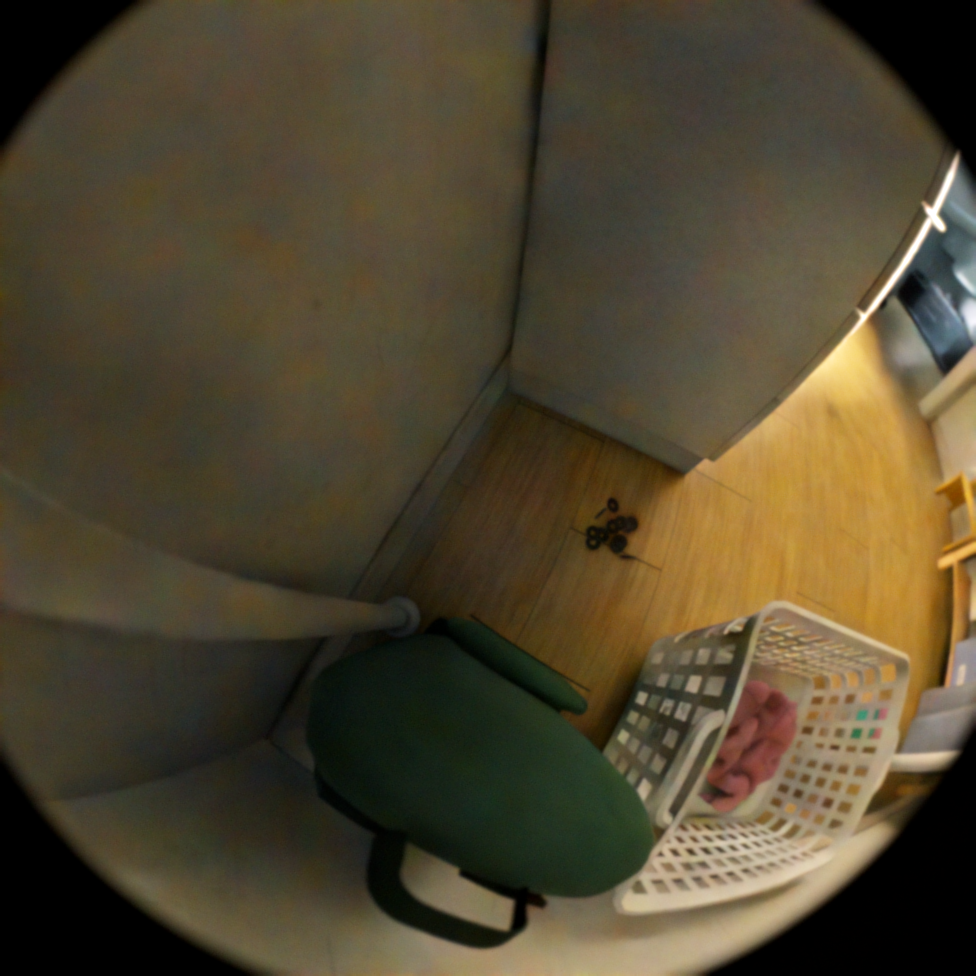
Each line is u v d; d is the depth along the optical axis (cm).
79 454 7.0
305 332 17.4
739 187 19.5
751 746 30.8
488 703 16.7
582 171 27.5
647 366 45.7
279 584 24.9
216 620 9.3
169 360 10.1
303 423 20.9
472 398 54.6
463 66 13.3
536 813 9.4
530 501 57.4
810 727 31.1
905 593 39.6
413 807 8.9
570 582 50.9
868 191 9.0
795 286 23.3
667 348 41.2
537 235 37.4
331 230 15.0
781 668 37.6
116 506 9.3
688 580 50.2
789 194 16.4
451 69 12.9
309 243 14.2
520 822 8.9
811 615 22.2
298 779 25.4
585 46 14.4
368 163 14.1
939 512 50.1
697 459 54.9
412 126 14.6
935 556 41.5
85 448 7.2
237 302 12.2
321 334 18.7
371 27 6.8
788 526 54.0
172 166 5.6
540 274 42.4
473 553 53.1
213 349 12.2
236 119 6.4
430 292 28.0
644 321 40.0
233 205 9.2
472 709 15.2
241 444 16.3
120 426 8.7
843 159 8.9
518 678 28.3
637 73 15.0
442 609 48.8
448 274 29.1
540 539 54.3
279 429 18.9
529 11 11.7
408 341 28.8
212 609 9.2
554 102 21.5
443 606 49.0
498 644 30.8
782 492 58.0
